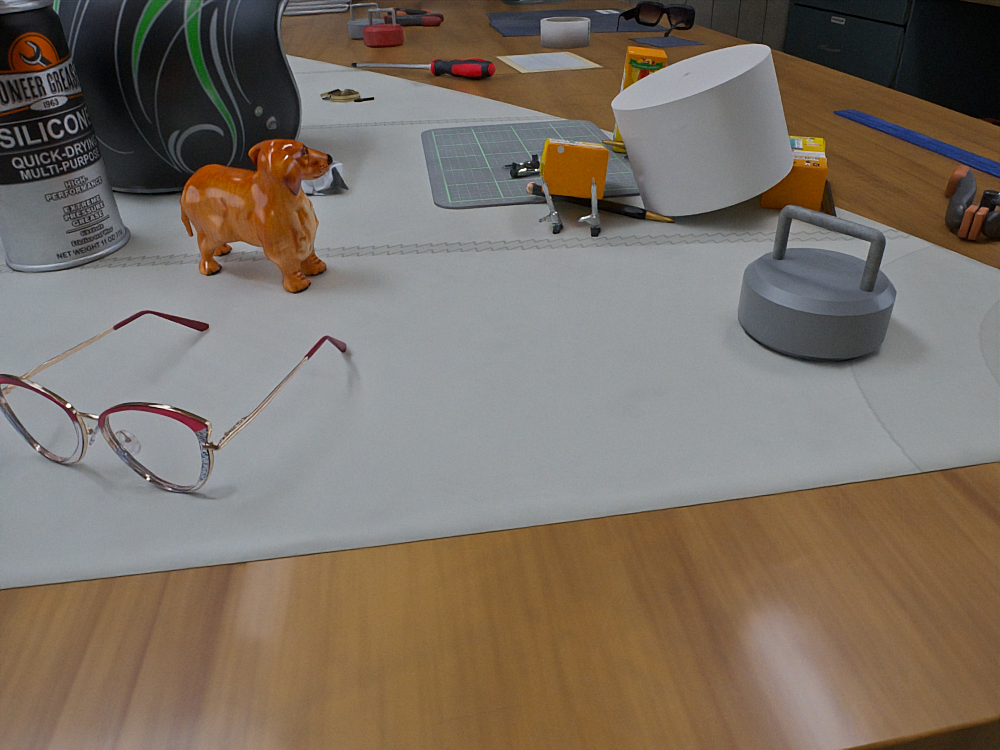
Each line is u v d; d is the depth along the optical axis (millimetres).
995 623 263
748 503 323
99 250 588
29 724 239
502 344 449
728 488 331
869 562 291
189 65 648
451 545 307
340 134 908
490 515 321
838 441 357
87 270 570
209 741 234
